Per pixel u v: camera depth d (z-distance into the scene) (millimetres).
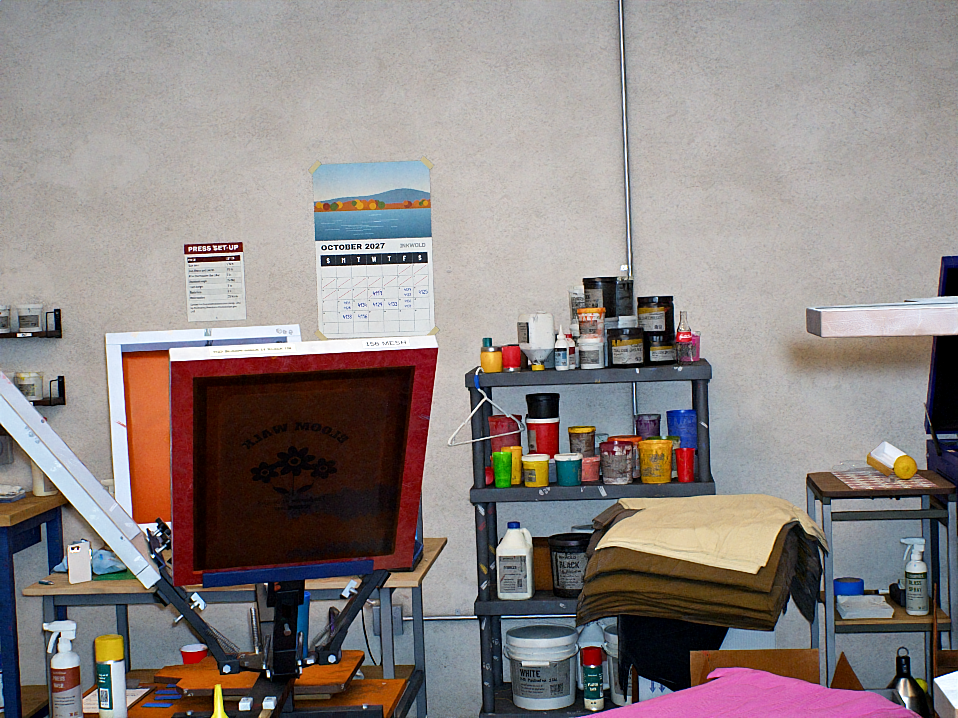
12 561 5377
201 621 3631
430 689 5808
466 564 5769
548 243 5674
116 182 5811
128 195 5809
